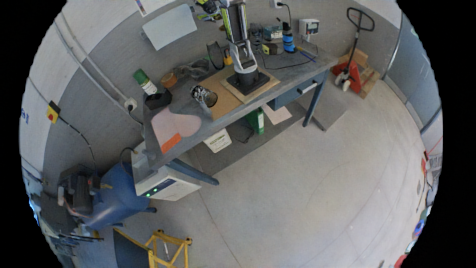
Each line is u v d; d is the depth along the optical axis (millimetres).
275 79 521
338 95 1360
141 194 756
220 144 1091
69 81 306
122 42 436
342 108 1167
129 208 745
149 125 588
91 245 929
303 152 1175
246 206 1075
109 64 473
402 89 784
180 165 631
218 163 1113
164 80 711
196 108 556
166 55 668
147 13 391
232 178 1224
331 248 657
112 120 742
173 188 924
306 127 1283
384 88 1174
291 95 649
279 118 1179
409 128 699
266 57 635
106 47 385
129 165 987
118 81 591
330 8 706
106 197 677
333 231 741
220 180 1240
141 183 765
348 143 1070
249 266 783
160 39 482
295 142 1241
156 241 1021
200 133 489
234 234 970
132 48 504
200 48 748
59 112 316
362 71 1109
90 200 580
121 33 390
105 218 697
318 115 1207
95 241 998
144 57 594
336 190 916
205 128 494
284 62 587
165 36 484
